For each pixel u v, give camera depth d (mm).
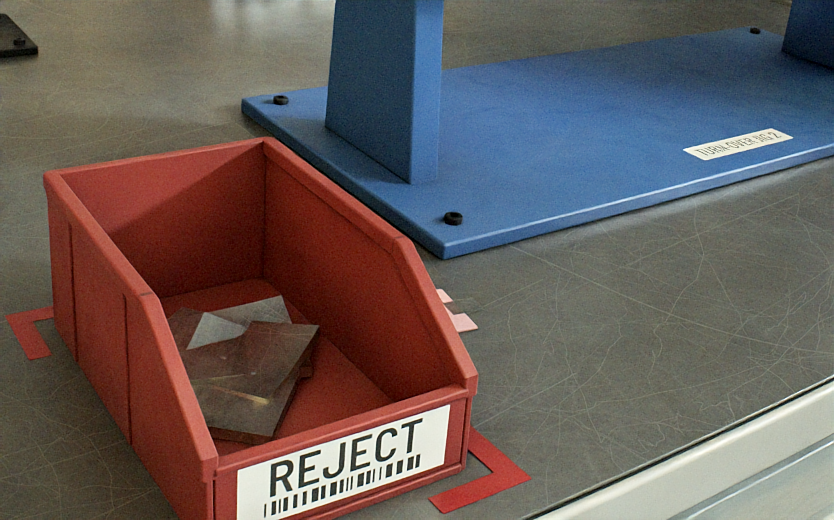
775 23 1106
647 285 562
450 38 964
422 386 424
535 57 895
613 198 640
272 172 512
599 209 630
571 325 519
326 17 997
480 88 811
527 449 424
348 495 378
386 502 388
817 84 884
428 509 386
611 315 530
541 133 732
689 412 455
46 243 550
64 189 442
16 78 779
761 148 735
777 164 721
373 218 442
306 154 681
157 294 500
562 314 528
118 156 664
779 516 529
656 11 1113
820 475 542
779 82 881
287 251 508
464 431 404
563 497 398
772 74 901
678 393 469
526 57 928
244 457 348
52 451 395
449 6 1068
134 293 371
